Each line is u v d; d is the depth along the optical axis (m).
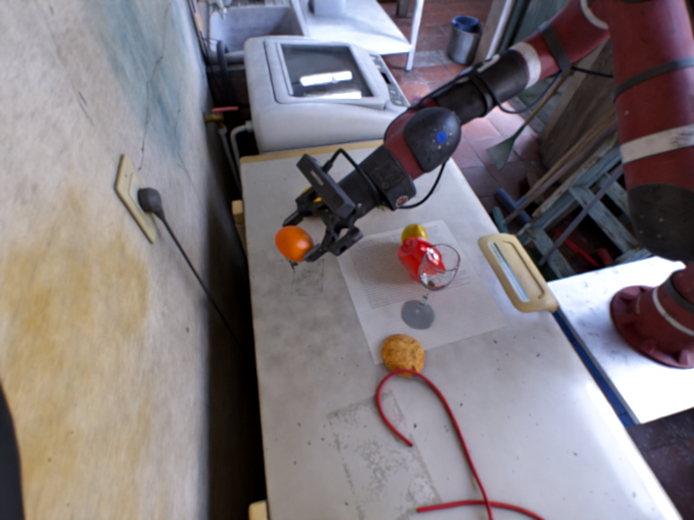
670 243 0.537
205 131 1.192
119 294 0.425
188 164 0.877
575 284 0.862
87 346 0.345
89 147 0.412
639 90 0.530
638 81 0.527
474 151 2.522
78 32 0.432
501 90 0.683
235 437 0.888
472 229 0.876
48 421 0.279
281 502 0.537
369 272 0.791
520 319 0.731
